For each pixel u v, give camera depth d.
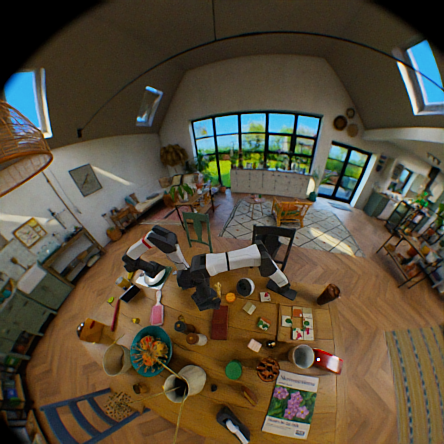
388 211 2.618
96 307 0.586
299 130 9.318
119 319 0.555
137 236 2.523
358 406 0.450
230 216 2.858
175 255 0.521
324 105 1.701
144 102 1.687
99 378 0.613
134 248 0.435
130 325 0.540
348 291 1.348
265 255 0.355
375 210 2.829
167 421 0.505
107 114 1.149
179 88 1.877
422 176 1.470
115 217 2.342
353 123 1.712
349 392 0.571
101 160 1.715
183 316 0.607
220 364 0.442
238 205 3.301
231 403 0.322
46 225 0.955
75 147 1.040
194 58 1.084
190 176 3.795
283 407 0.292
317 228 2.429
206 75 1.610
